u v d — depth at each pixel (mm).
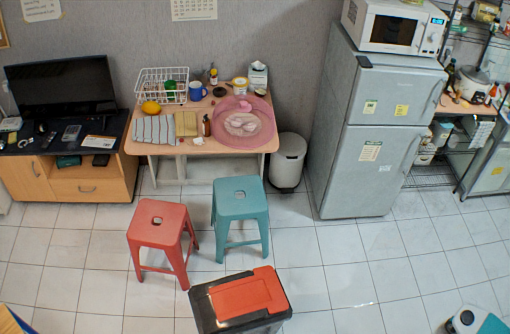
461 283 2082
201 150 1805
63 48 1976
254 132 1903
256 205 1935
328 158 2178
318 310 1967
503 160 2278
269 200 2538
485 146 2297
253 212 1900
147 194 2509
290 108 2472
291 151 2367
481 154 2347
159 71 2181
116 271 2059
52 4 1757
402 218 2469
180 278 1918
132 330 1802
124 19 1909
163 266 2117
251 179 2065
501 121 2095
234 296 1504
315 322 1912
